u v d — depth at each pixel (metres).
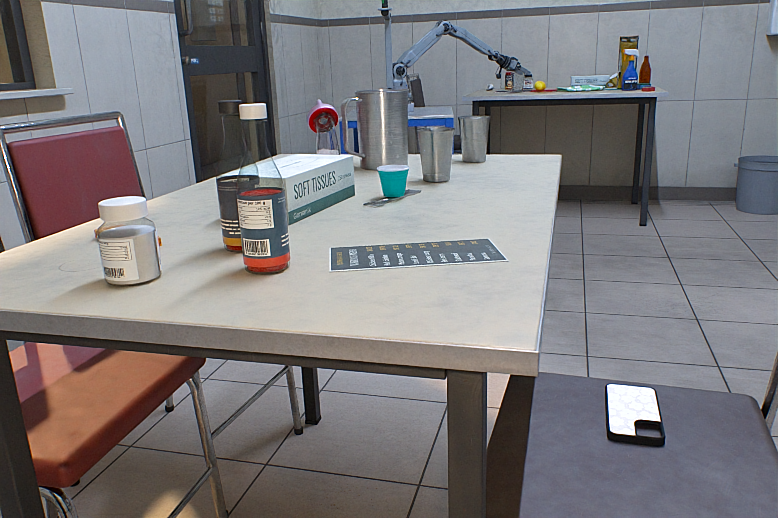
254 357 0.683
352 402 1.977
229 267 0.792
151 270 0.747
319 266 0.783
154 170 2.835
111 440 1.001
